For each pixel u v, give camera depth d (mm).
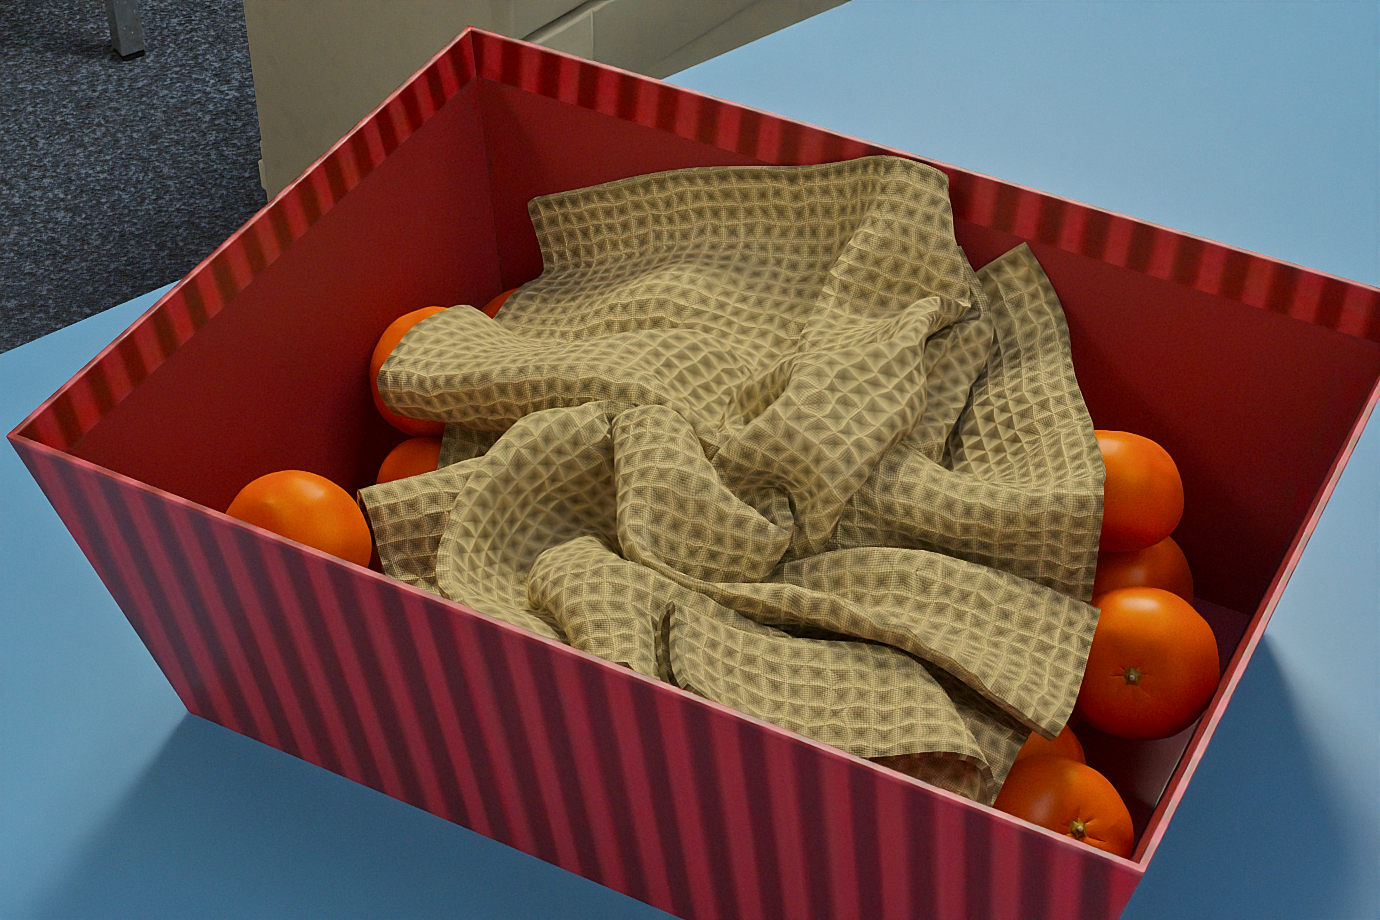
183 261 2422
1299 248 1100
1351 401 868
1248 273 865
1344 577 942
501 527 825
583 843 810
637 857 799
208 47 2716
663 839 779
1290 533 901
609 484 837
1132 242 880
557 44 2041
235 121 2607
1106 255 887
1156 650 819
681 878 795
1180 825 850
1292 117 1179
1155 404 903
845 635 805
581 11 2052
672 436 805
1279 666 907
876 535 818
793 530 809
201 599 808
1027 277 901
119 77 2670
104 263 2419
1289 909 823
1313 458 884
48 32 2738
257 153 2563
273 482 830
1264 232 1109
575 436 826
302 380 911
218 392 870
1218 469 903
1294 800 858
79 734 879
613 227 976
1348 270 1088
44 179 2526
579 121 965
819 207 928
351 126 2221
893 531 818
